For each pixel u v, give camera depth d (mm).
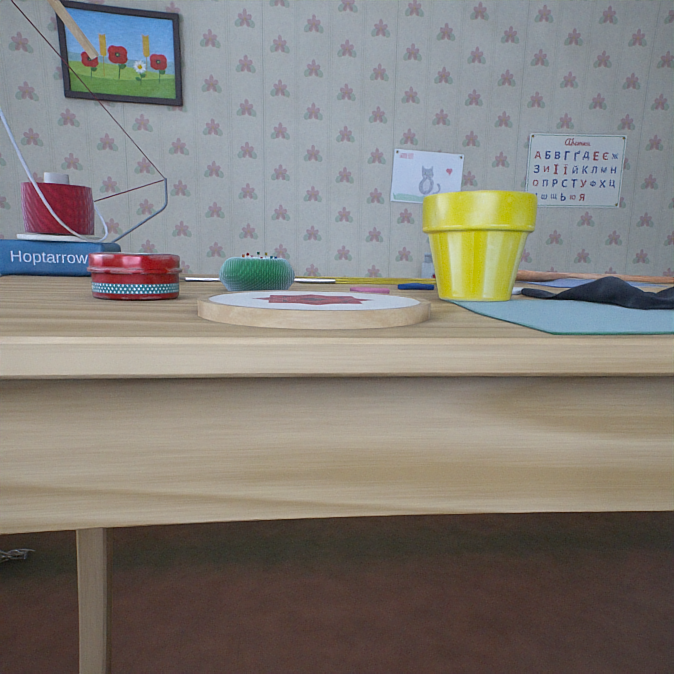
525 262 2635
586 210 2630
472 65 2479
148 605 1392
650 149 2622
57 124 2334
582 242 2651
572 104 2552
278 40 2378
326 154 2464
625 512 1937
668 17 2545
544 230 2622
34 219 774
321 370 323
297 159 2454
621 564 1623
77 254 778
